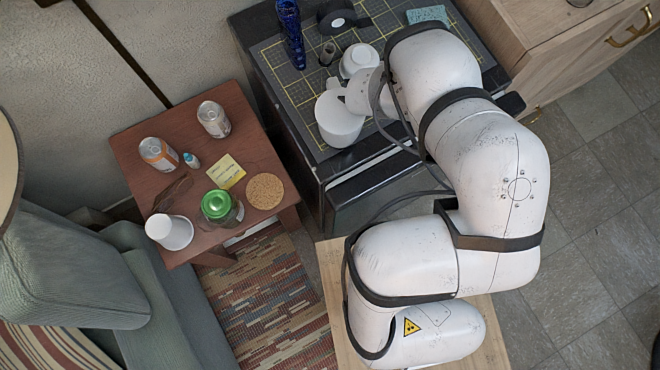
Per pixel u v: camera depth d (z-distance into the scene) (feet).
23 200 2.643
